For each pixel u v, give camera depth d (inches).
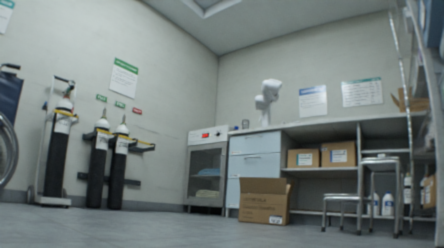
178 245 24.59
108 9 83.66
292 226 67.88
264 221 70.00
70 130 71.89
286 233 45.27
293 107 106.30
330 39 94.94
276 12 96.05
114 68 87.99
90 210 69.06
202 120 128.47
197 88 125.03
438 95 24.38
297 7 90.39
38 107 68.49
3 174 59.31
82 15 76.03
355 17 86.69
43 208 56.33
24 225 25.78
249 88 123.10
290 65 108.20
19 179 65.35
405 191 61.32
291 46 108.13
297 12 93.49
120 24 88.49
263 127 90.13
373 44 82.05
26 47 63.28
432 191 41.95
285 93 109.35
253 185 71.59
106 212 67.29
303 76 103.59
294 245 29.44
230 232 41.29
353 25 87.52
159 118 106.45
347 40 89.66
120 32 88.87
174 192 114.33
